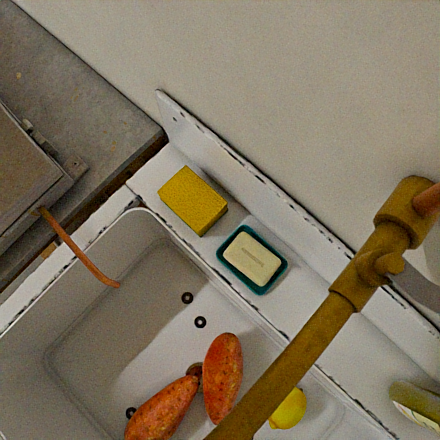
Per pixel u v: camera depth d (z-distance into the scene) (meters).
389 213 0.188
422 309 0.334
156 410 0.574
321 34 0.174
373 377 0.441
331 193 0.306
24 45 0.625
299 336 0.173
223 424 0.156
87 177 0.534
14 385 0.529
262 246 0.475
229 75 0.281
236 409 0.159
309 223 0.367
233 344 0.611
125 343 0.682
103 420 0.635
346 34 0.162
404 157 0.198
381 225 0.194
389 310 0.373
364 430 0.527
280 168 0.349
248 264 0.465
